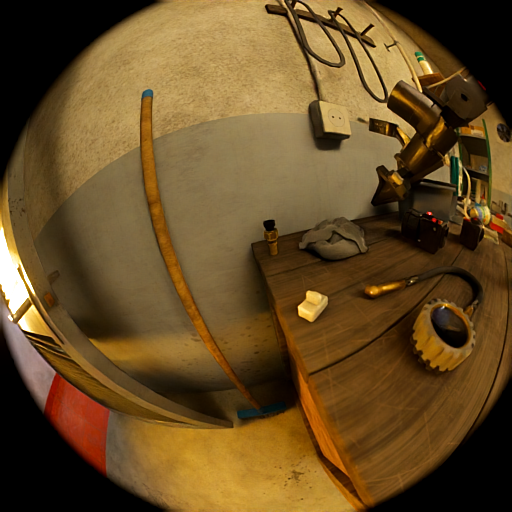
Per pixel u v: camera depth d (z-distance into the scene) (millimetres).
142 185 256
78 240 232
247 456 322
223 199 320
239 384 405
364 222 381
